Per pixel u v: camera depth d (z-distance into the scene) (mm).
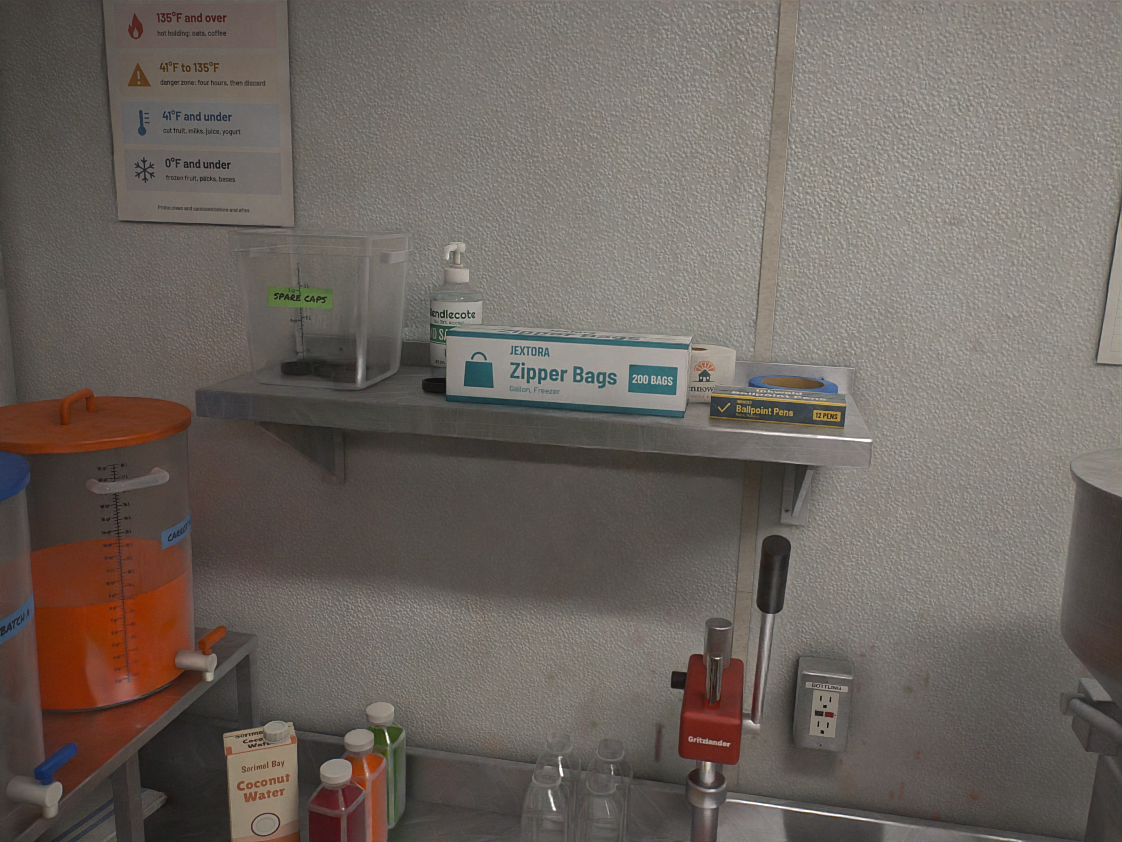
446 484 1421
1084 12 1133
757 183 1245
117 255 1445
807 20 1192
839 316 1261
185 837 1410
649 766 1455
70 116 1411
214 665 1331
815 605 1351
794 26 1194
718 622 1201
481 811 1491
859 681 1362
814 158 1225
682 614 1393
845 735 1326
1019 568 1285
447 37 1282
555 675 1453
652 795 1431
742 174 1246
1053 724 1322
